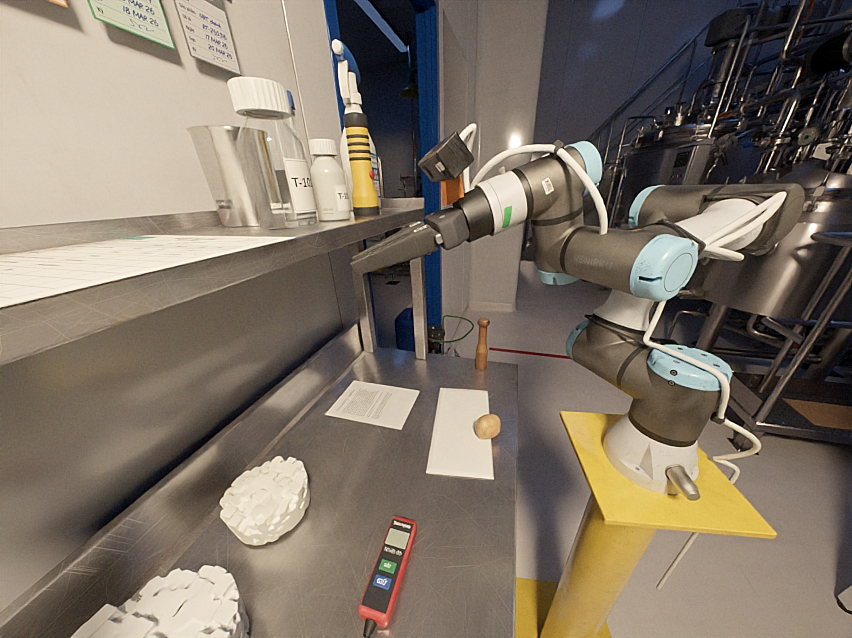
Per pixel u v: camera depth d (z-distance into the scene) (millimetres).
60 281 149
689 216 389
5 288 140
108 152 321
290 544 393
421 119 1524
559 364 2342
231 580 305
